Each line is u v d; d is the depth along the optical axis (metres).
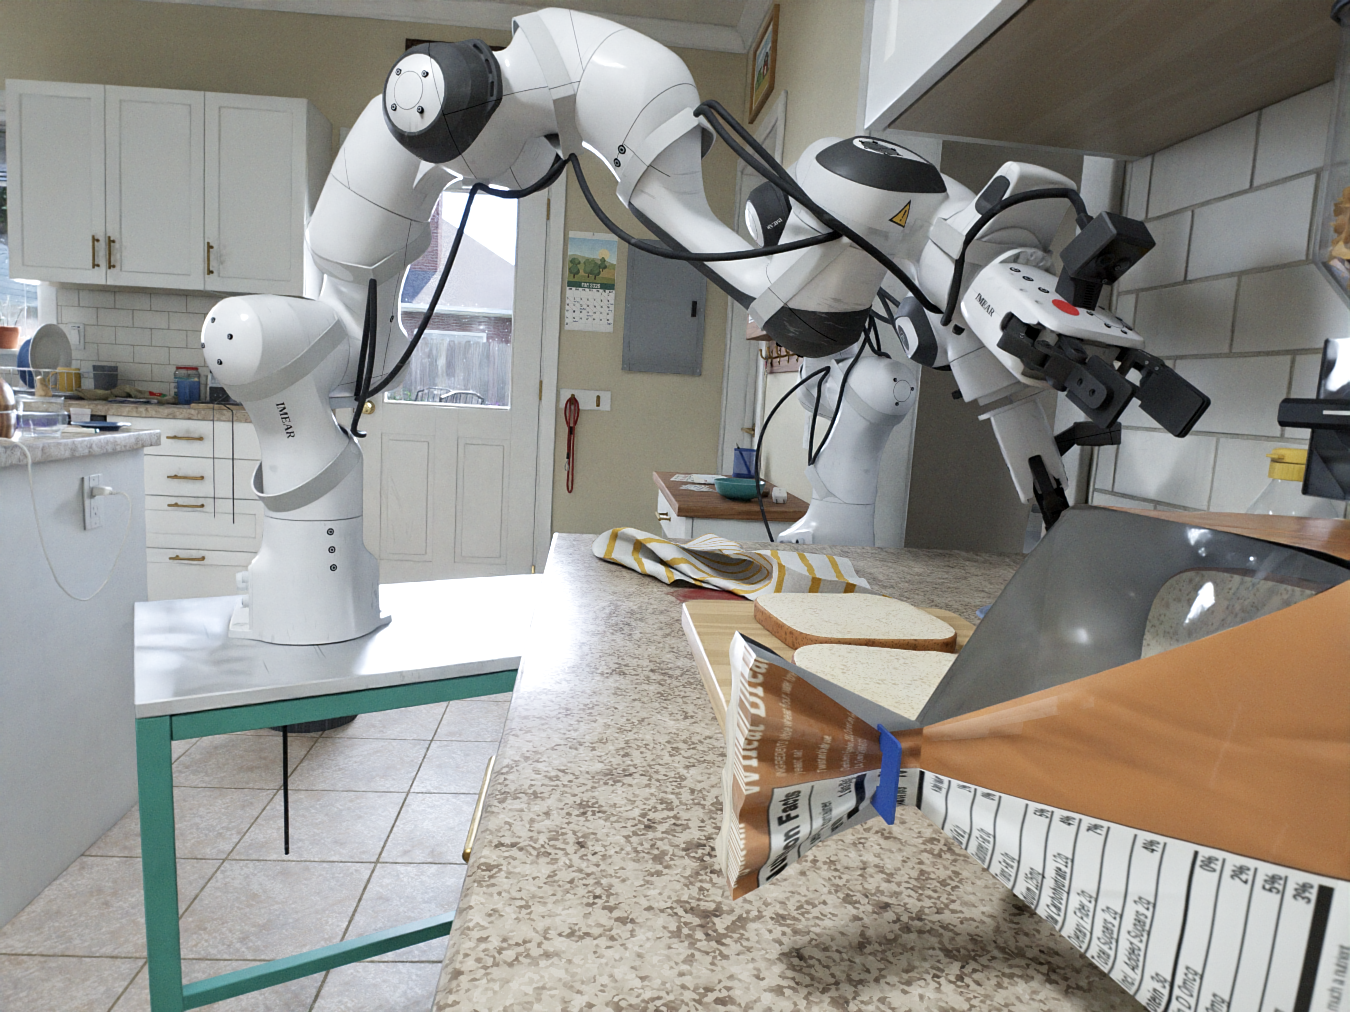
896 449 2.001
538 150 0.837
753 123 3.408
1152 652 0.286
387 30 3.474
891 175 0.641
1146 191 0.903
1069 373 0.537
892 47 0.832
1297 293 0.697
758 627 0.533
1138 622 0.302
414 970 1.504
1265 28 0.590
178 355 3.573
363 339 0.916
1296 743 0.176
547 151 0.853
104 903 1.619
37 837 1.619
